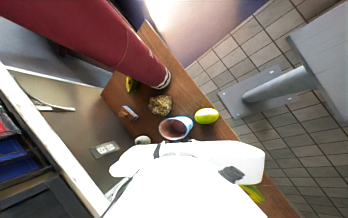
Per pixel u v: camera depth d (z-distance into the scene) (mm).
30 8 79
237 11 686
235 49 761
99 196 146
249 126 907
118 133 483
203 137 333
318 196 854
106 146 391
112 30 120
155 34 284
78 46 120
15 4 75
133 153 139
